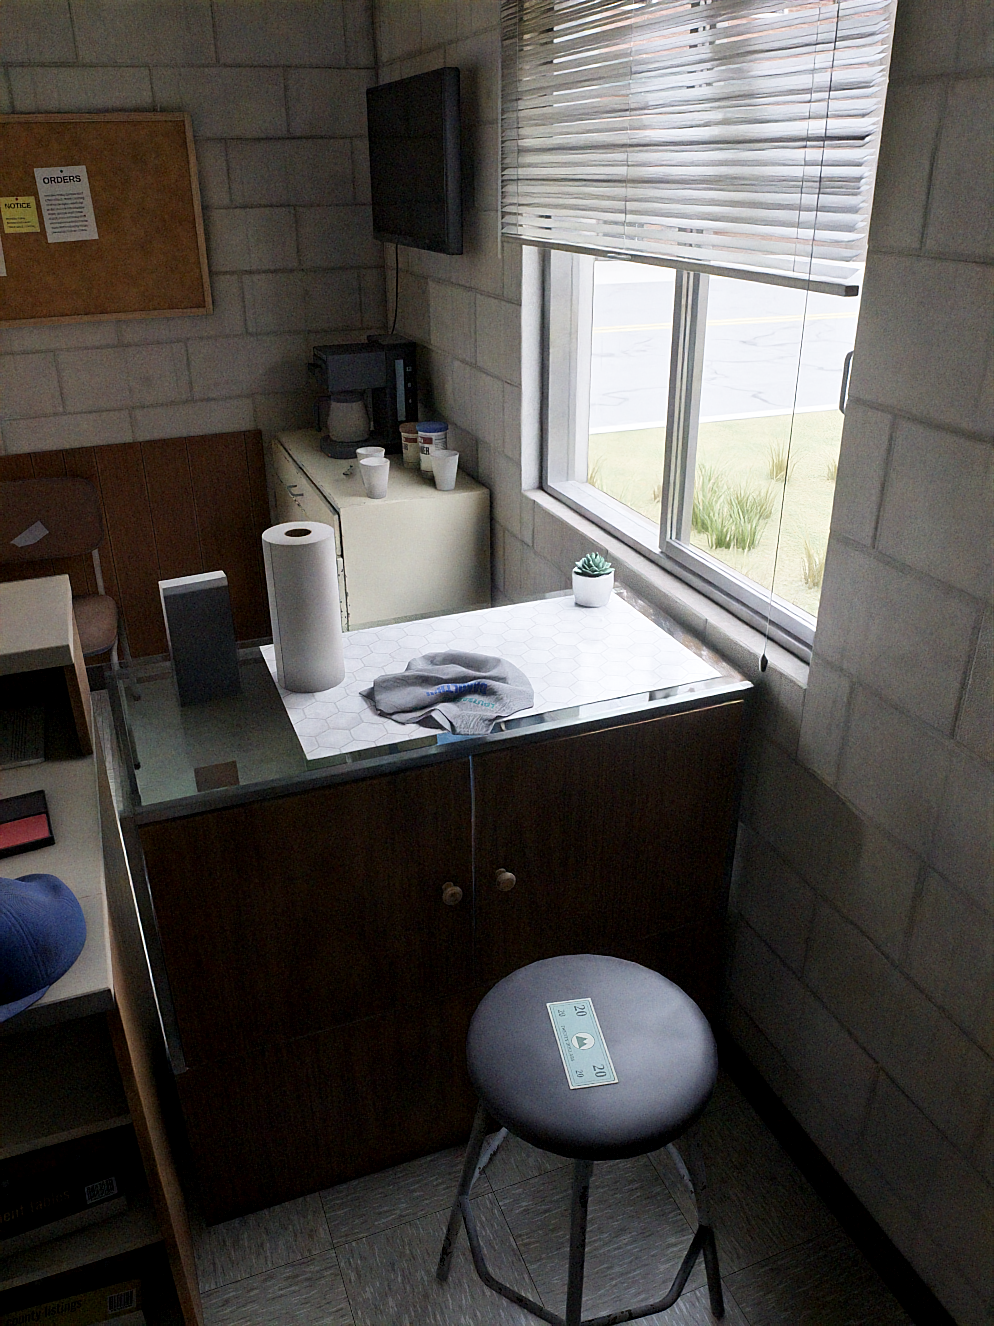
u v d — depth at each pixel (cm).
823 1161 180.8
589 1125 127.7
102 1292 154.2
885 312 133.6
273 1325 164.0
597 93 184.8
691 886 188.2
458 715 161.1
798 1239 176.8
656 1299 167.5
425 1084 185.0
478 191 257.3
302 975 162.6
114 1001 116.1
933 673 136.7
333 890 158.0
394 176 288.3
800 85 136.1
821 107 132.9
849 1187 175.1
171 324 327.8
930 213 123.5
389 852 159.0
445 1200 184.8
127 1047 123.8
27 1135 127.4
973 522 125.7
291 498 327.6
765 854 183.5
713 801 181.2
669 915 189.2
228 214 320.7
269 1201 182.7
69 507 326.7
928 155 122.2
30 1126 128.6
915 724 141.6
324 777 149.6
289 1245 176.8
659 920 188.7
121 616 360.0
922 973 148.4
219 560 365.1
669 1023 142.9
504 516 279.1
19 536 324.4
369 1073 178.6
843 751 158.2
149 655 369.7
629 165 179.2
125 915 166.2
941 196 121.3
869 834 155.1
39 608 162.4
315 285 339.5
